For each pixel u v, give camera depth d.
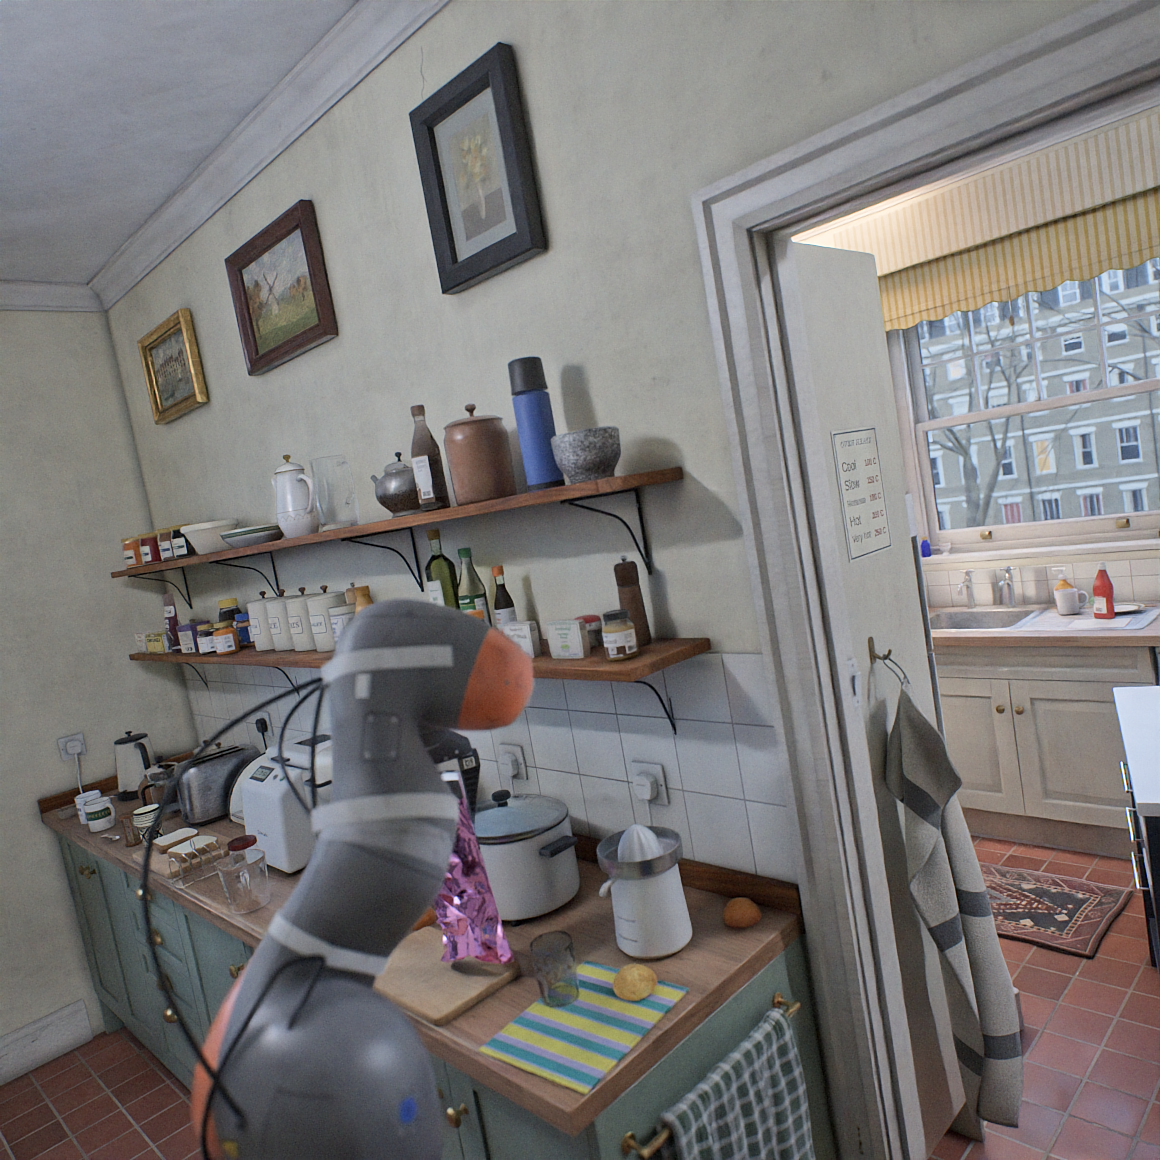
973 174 3.765
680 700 1.740
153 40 1.945
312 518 2.447
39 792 3.309
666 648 1.633
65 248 3.056
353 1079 0.728
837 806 1.536
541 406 1.716
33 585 3.334
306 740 2.429
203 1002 2.424
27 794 3.282
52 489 3.396
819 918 1.584
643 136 1.561
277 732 3.129
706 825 1.754
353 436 2.422
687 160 1.507
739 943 1.548
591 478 1.599
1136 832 2.662
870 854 1.571
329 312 2.356
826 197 1.343
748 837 1.682
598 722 1.922
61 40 1.887
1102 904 3.074
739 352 1.486
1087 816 3.377
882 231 3.998
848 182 1.303
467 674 0.938
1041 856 3.500
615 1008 1.412
